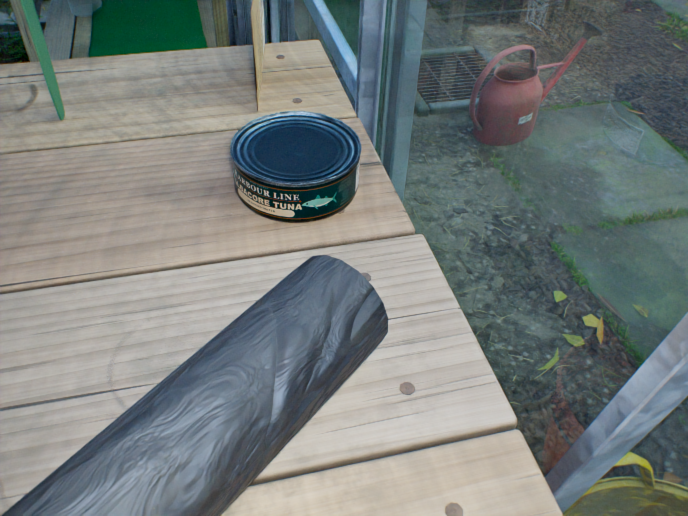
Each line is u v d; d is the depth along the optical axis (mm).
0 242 385
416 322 348
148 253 382
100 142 469
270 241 393
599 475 321
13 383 312
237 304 354
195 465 230
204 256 382
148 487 220
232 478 240
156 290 360
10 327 337
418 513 270
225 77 544
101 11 1966
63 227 397
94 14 1943
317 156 411
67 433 293
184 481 226
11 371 317
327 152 414
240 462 242
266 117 439
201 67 556
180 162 451
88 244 386
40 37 447
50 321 341
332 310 282
